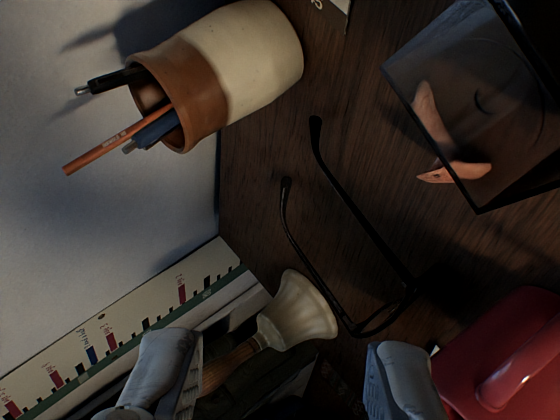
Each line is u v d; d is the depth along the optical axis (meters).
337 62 0.495
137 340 1.035
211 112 0.491
